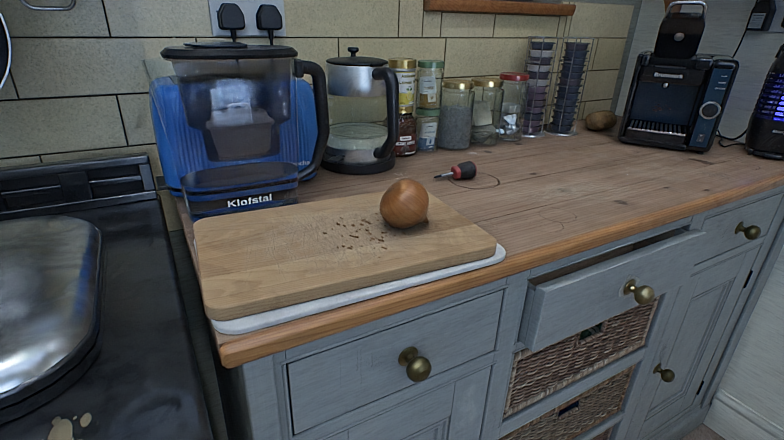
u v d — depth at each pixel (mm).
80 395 424
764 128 1095
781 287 1245
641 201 825
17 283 490
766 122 1088
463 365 691
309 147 828
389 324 574
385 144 878
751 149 1131
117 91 817
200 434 388
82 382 438
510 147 1146
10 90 742
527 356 796
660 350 1090
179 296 576
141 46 809
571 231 700
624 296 801
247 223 634
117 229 742
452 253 569
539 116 1248
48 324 436
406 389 643
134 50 806
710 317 1208
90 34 766
